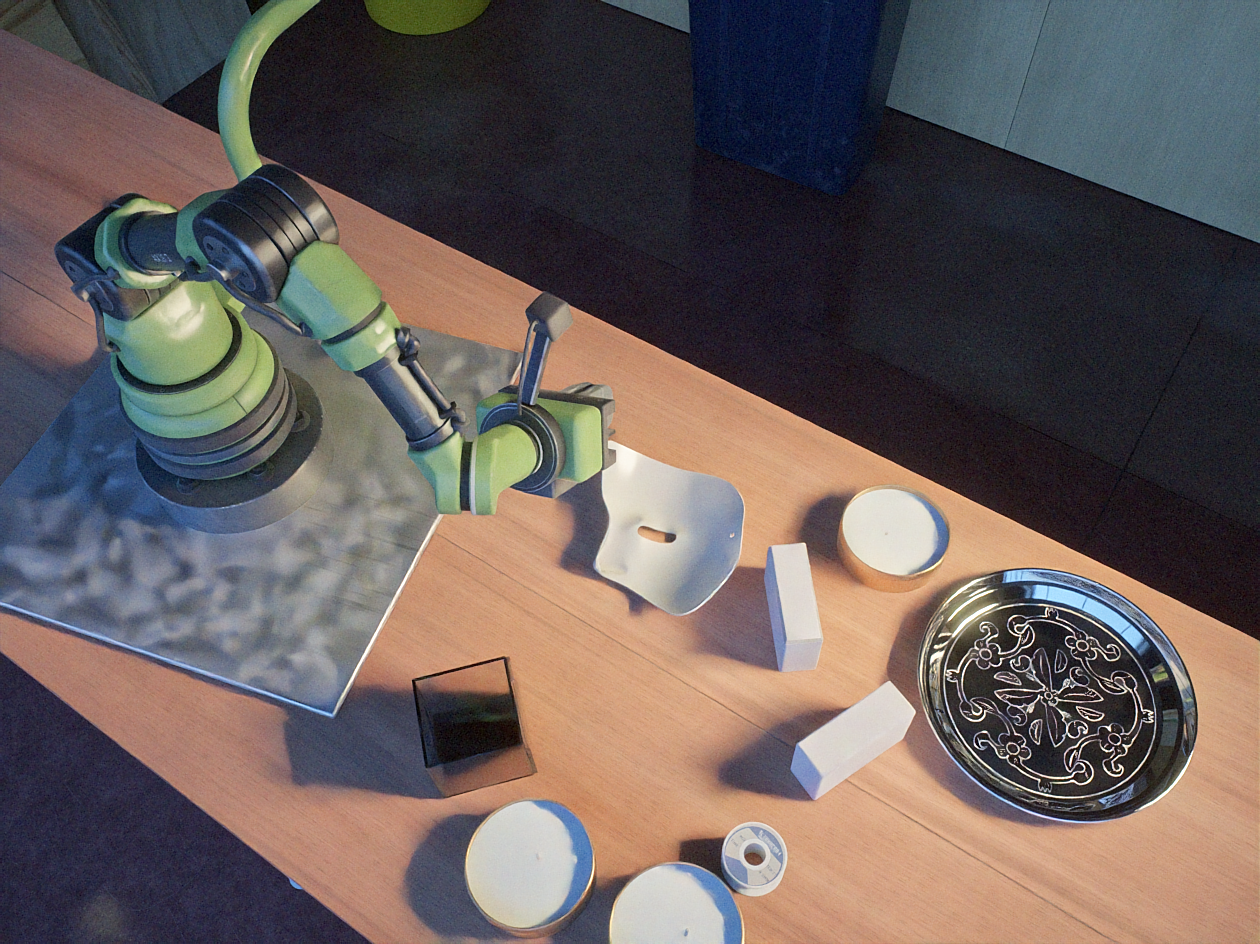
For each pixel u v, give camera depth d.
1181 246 2.713
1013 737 0.904
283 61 3.232
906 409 2.440
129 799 1.971
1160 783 0.868
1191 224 2.757
